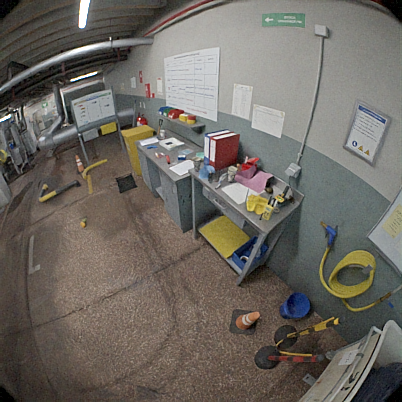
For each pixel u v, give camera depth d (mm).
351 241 894
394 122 381
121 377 889
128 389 794
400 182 466
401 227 495
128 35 2229
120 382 839
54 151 3519
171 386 895
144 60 2278
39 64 948
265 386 843
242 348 1208
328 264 1132
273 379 890
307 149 993
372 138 557
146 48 2036
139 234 2261
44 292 1394
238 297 1636
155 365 1060
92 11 729
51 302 1327
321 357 477
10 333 658
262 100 1105
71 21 770
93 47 1339
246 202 1211
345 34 316
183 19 1143
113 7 834
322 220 1088
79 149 4735
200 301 1612
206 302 1604
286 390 746
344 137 724
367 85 425
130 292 1641
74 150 4728
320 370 813
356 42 298
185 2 937
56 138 2924
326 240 1101
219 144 1336
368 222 741
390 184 537
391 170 508
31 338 823
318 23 395
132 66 2815
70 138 3210
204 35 1123
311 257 1285
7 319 795
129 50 2552
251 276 1819
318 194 1051
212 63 1267
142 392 797
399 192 480
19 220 2270
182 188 1792
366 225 759
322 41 470
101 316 1374
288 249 1514
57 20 507
